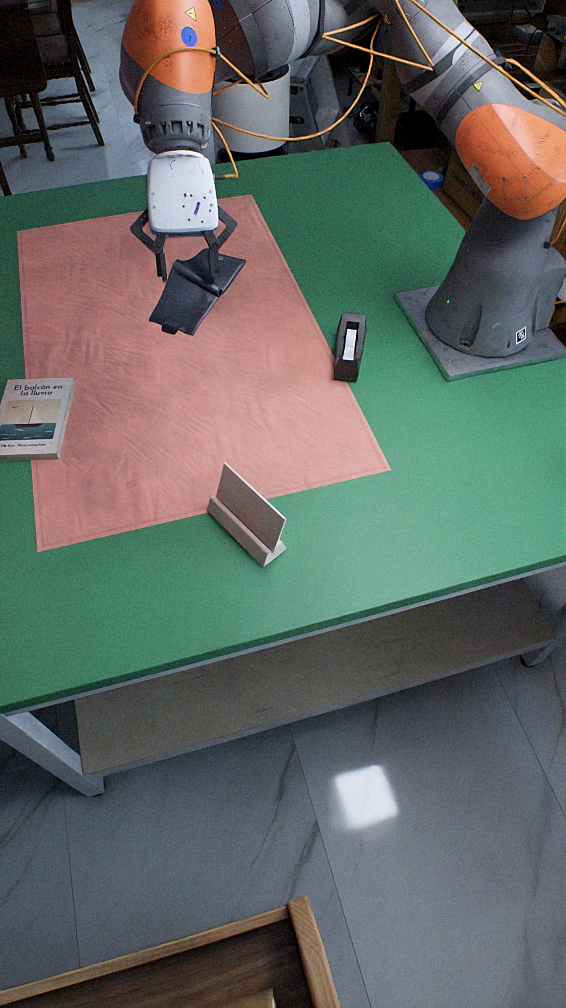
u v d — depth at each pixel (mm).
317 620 951
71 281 1447
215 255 893
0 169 2519
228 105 1721
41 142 3490
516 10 2295
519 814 1482
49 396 1201
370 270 1473
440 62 946
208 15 794
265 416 1196
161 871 1413
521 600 1560
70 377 1258
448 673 1482
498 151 960
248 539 1006
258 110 1721
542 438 1166
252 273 1463
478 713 1626
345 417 1195
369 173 1746
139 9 770
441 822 1473
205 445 1153
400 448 1151
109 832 1460
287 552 1021
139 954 589
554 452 1147
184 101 805
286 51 891
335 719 1618
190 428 1178
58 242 1542
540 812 1484
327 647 1488
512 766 1547
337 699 1416
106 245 1533
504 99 942
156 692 1424
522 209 1002
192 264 934
